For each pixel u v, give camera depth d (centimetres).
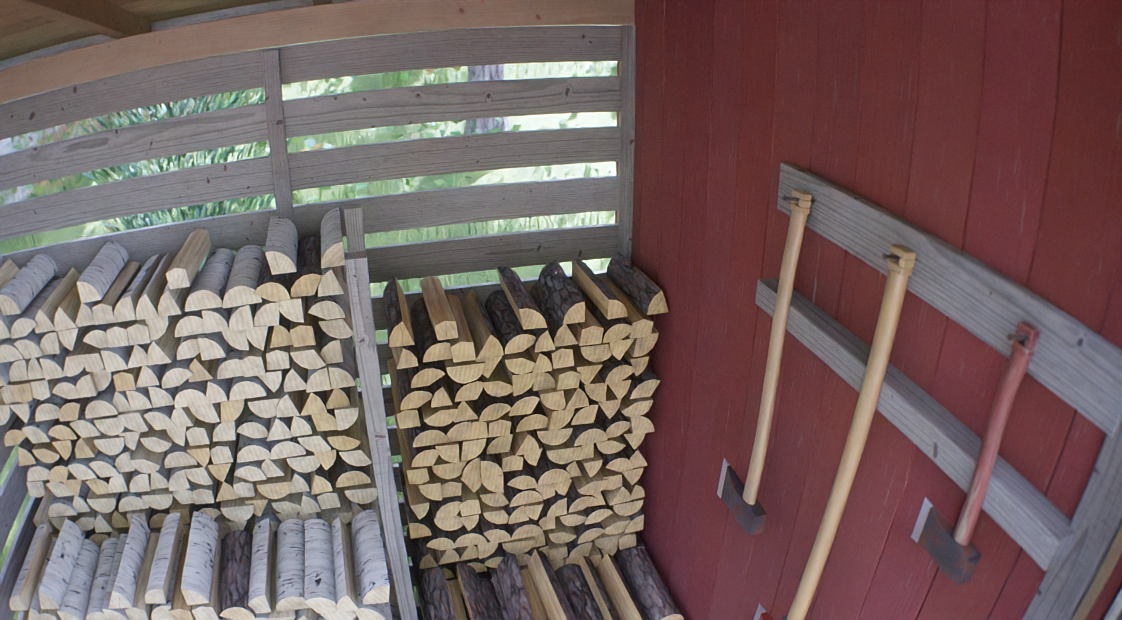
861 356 112.6
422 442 198.4
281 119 183.3
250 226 197.8
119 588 154.2
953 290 91.0
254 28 169.5
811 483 137.7
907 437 107.4
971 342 91.1
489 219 215.1
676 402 202.5
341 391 186.7
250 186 193.0
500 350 191.4
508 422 201.4
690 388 192.1
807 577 122.5
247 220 196.8
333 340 180.8
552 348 194.0
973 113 83.5
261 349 174.8
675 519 211.8
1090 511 68.2
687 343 190.7
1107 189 63.3
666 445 213.2
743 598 171.0
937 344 98.5
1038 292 77.2
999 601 85.8
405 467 221.7
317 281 171.9
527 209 216.6
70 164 174.7
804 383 137.4
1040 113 71.6
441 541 213.5
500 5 183.2
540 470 213.9
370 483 202.9
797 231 123.0
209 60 174.9
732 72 147.2
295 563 176.6
